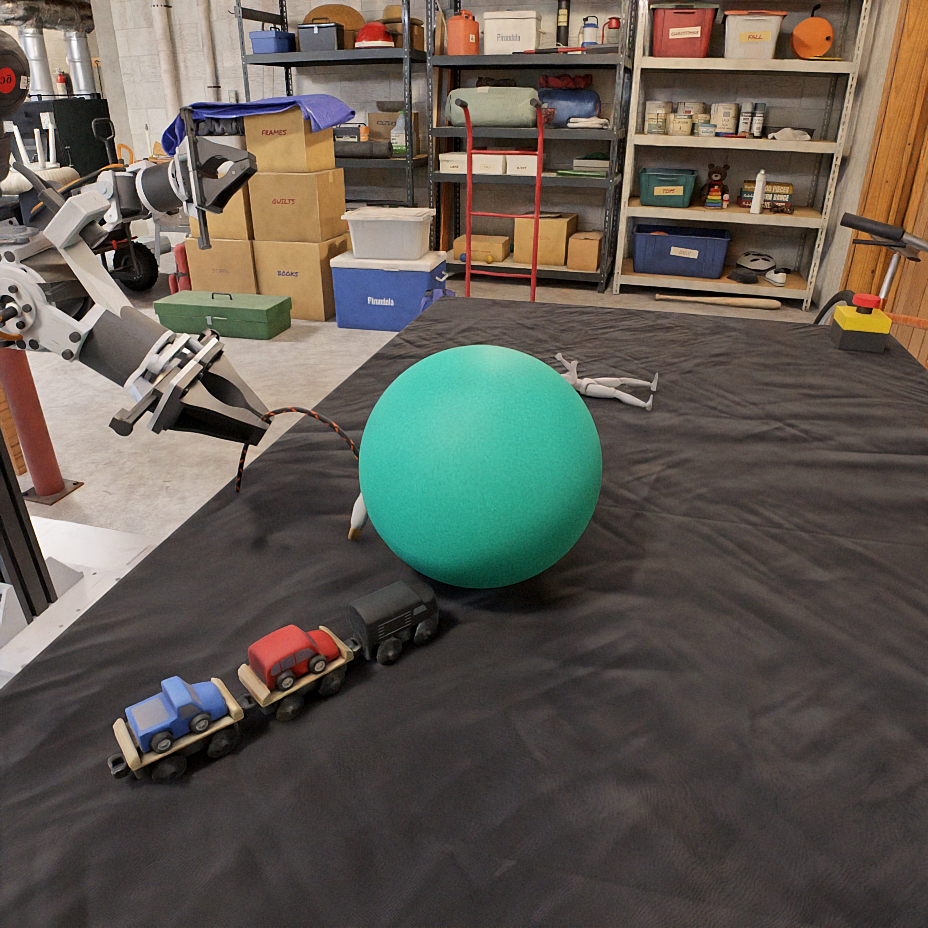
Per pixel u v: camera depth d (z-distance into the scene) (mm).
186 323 3695
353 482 675
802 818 351
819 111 4233
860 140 3630
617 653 464
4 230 469
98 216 466
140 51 5378
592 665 455
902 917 302
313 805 361
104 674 444
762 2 4063
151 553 567
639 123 4522
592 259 4498
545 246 4640
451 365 458
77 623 488
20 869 323
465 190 5140
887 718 409
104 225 839
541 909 312
